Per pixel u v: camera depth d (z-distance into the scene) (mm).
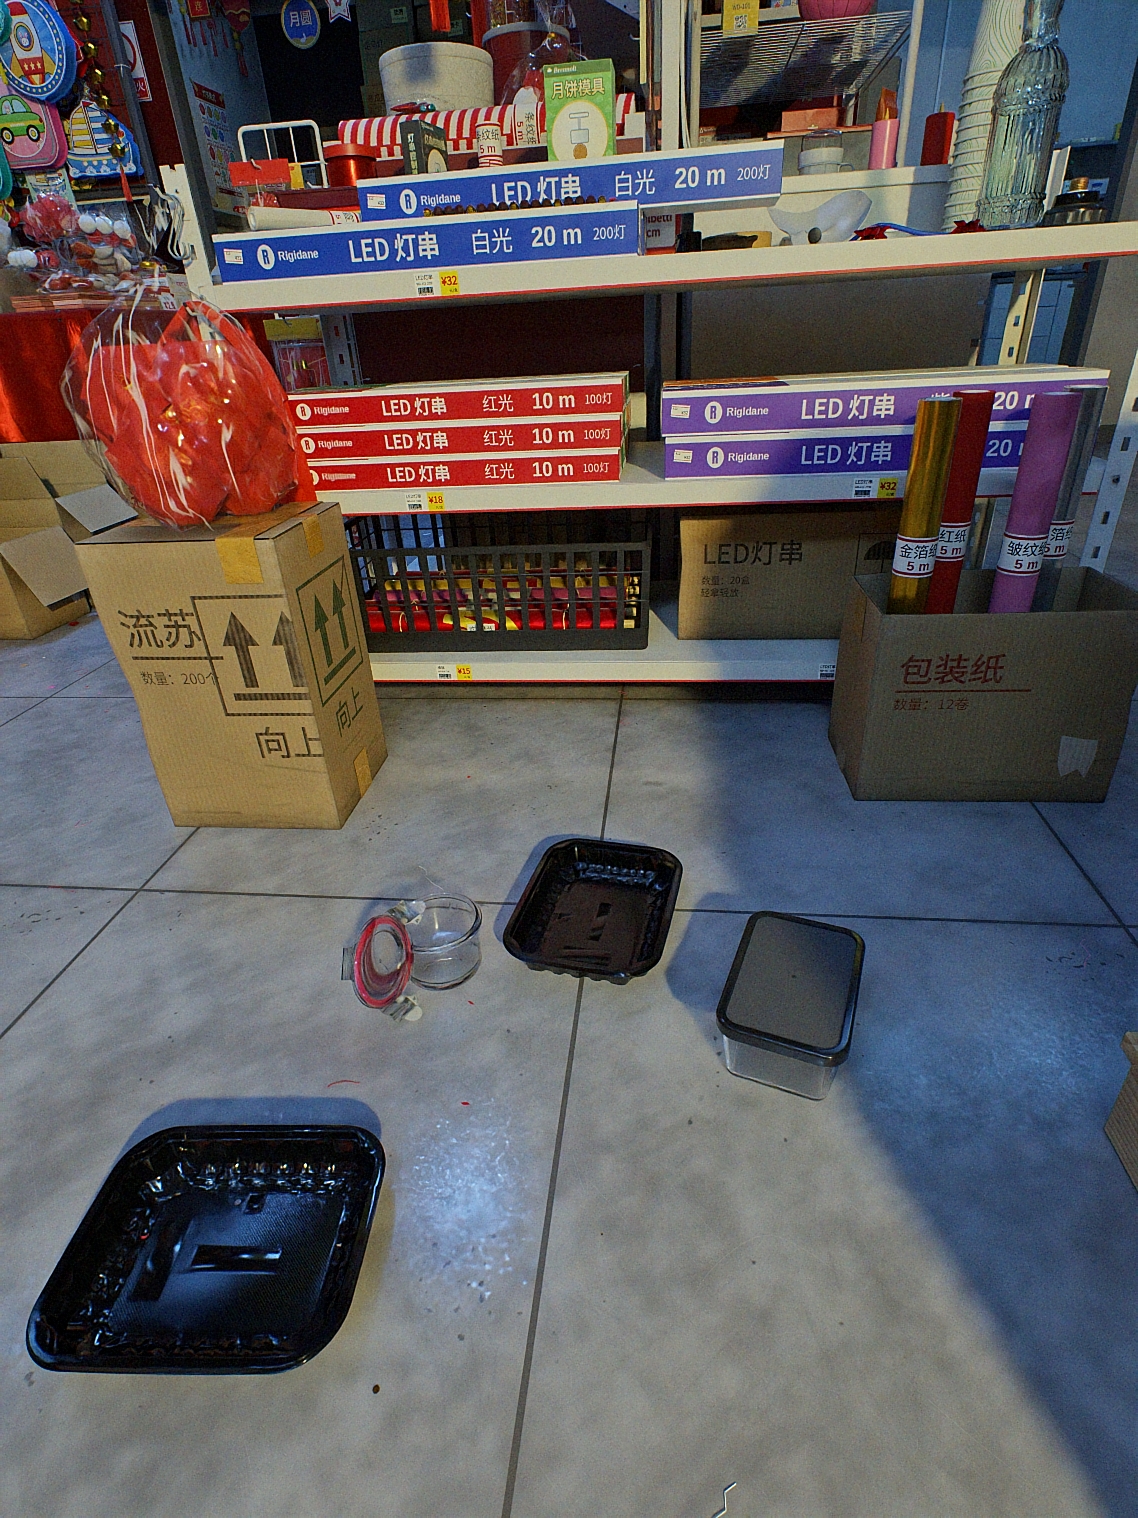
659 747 1282
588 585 1527
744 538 1281
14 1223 629
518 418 1148
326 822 1108
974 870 961
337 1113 703
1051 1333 525
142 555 939
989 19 1131
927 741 1055
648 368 2025
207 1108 715
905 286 1440
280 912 958
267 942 911
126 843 1111
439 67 1554
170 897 995
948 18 5512
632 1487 466
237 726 1043
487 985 832
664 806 1124
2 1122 713
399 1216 618
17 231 3915
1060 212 993
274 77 5415
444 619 1383
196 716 1043
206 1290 576
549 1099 705
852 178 1367
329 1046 771
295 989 842
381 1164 617
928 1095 689
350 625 1140
